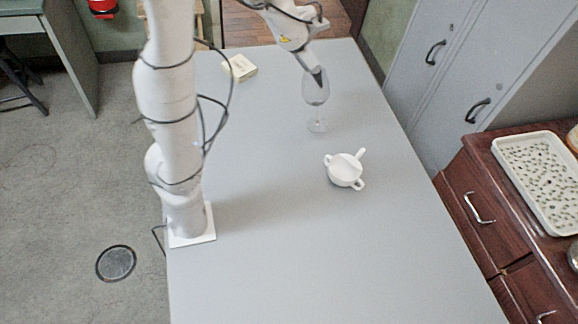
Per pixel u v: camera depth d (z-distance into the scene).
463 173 1.143
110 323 1.509
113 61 2.368
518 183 0.997
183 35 0.489
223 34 2.416
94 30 2.175
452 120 1.272
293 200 1.075
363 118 1.290
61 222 1.736
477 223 1.116
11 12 1.500
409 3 2.047
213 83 1.319
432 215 1.090
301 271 0.955
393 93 1.628
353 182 1.073
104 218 1.767
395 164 1.187
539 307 0.939
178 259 0.943
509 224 0.994
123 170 1.929
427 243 1.036
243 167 1.124
